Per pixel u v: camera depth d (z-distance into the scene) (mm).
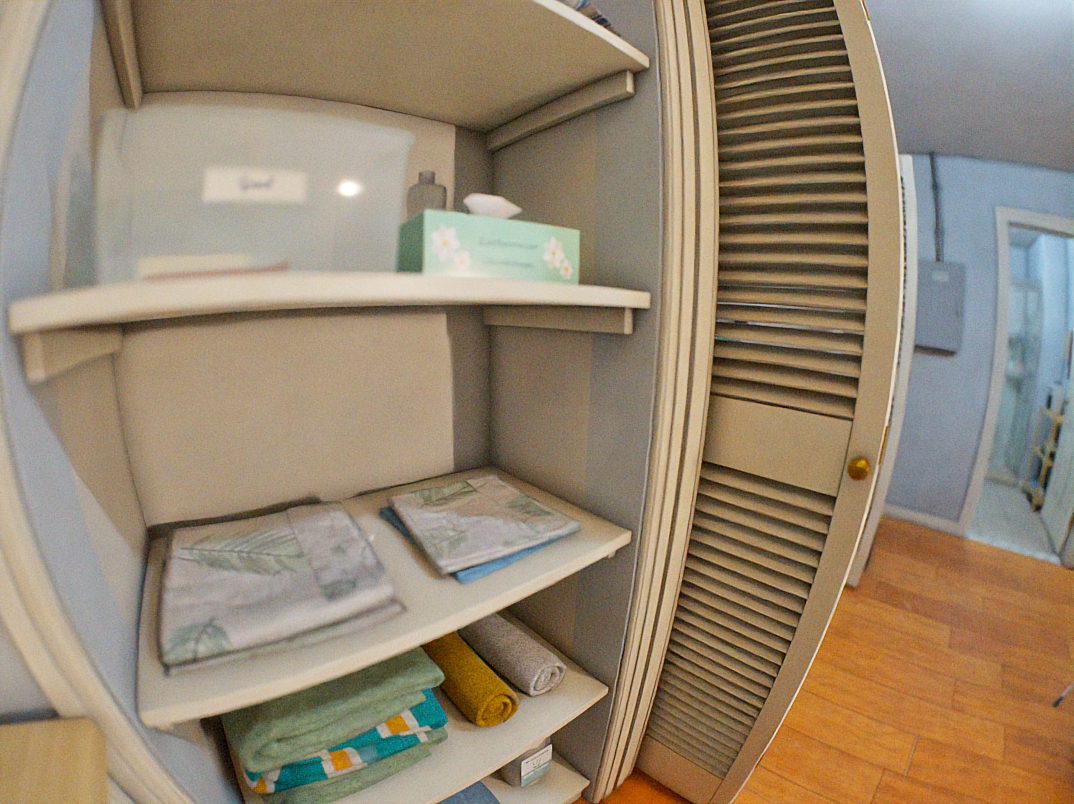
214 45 327
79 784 104
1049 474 1991
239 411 588
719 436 695
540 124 650
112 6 147
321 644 378
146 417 490
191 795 237
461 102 624
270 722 396
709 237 595
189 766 277
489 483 770
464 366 849
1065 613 862
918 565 1697
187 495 546
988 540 1733
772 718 635
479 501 708
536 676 678
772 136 574
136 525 447
